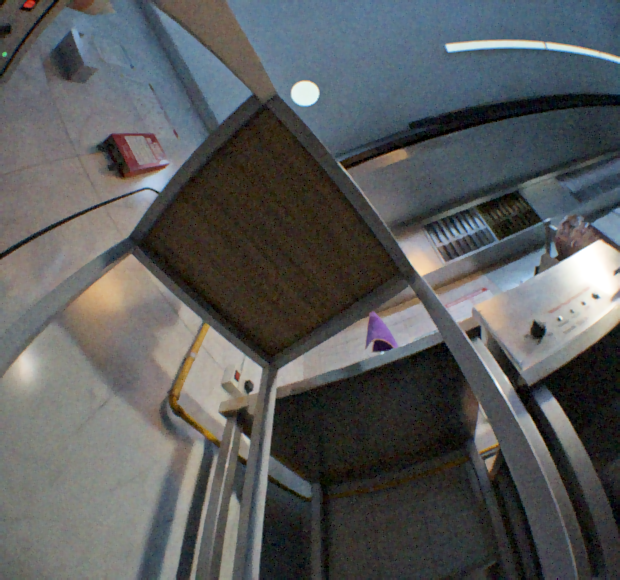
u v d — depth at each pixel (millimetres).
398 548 641
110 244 605
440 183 1801
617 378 410
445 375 610
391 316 1763
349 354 1657
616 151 1193
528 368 381
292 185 444
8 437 199
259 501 351
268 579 534
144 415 526
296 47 1506
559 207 1415
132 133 731
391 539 685
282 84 1684
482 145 1601
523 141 1518
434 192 1841
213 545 374
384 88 1674
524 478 146
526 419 334
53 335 374
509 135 1516
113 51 684
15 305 300
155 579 275
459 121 1202
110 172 654
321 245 502
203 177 433
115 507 326
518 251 1576
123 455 418
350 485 961
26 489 180
